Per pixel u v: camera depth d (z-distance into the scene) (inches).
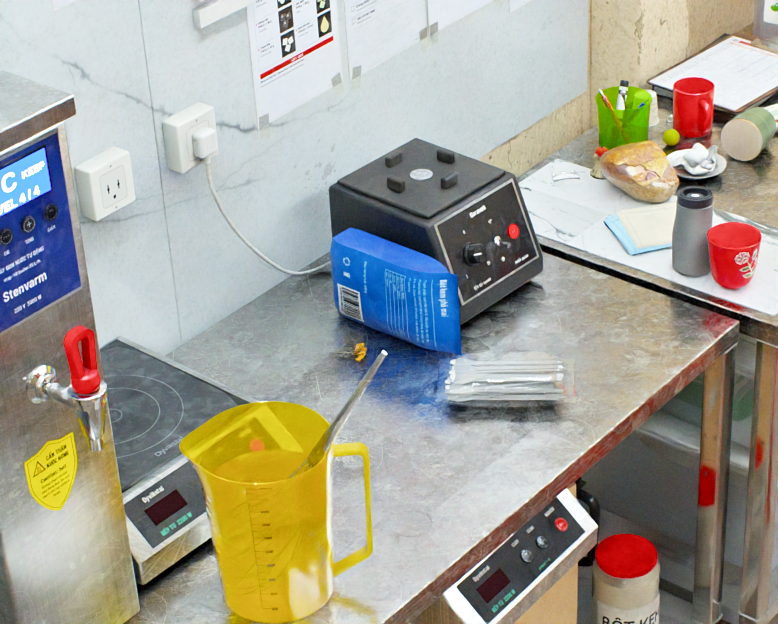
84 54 109.50
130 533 101.76
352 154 132.28
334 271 123.06
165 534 102.60
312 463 96.04
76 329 85.52
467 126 142.28
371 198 123.40
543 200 136.91
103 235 115.33
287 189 127.86
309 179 129.39
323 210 131.67
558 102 151.22
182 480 104.75
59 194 86.65
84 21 108.70
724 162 139.10
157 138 116.45
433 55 136.15
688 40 164.93
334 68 127.73
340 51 127.69
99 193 111.95
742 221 132.81
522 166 150.27
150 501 103.24
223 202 123.15
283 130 125.64
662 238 130.05
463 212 122.00
